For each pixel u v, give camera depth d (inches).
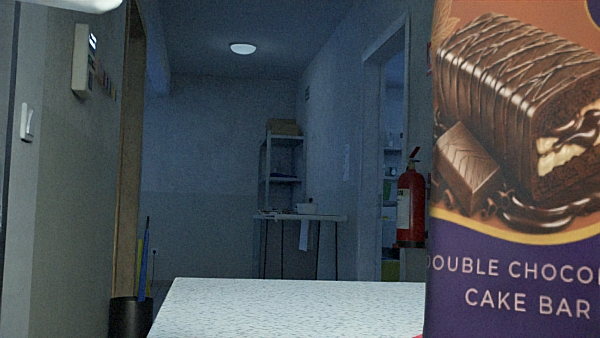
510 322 7.44
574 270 7.06
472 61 8.04
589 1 7.23
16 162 58.78
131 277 171.92
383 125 195.94
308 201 285.61
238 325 19.31
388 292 29.73
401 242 133.32
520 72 7.64
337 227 224.50
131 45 175.70
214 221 326.04
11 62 55.68
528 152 7.49
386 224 315.51
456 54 8.17
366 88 195.35
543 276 7.25
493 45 7.86
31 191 64.52
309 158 287.98
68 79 79.75
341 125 225.36
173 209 323.30
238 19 235.15
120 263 171.71
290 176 296.91
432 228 8.16
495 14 7.87
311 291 29.06
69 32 79.10
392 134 343.25
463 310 7.75
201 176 326.44
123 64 133.37
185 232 323.50
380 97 195.73
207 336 17.39
